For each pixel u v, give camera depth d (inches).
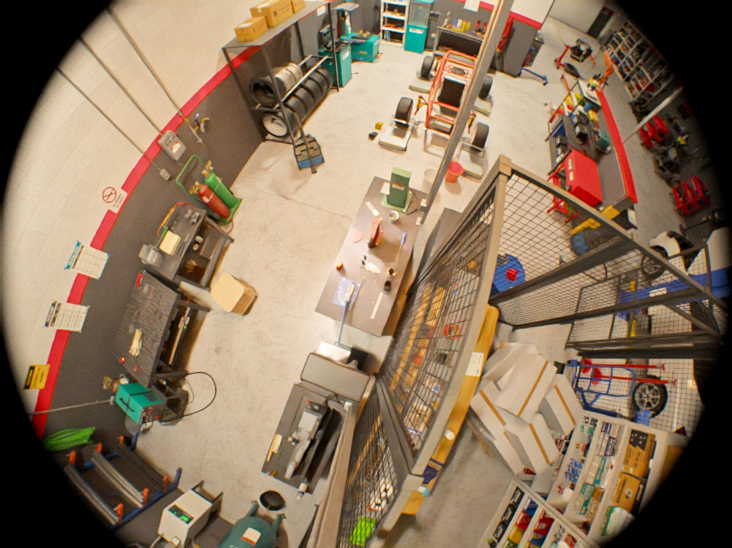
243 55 95.33
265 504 88.17
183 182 102.90
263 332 118.14
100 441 71.58
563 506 63.16
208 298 122.88
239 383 110.43
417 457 21.78
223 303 104.27
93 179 55.32
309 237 131.89
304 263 127.94
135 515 56.32
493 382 86.41
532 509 72.84
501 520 81.87
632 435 47.66
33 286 41.85
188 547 57.74
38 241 41.37
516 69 173.44
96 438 69.34
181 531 57.08
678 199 140.23
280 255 129.30
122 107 54.43
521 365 80.10
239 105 114.97
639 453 42.01
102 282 71.08
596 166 107.55
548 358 111.23
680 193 140.04
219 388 109.19
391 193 89.77
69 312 56.73
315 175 143.16
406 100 131.48
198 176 111.70
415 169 143.88
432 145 149.89
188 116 86.58
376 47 170.50
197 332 117.45
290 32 114.66
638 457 41.63
